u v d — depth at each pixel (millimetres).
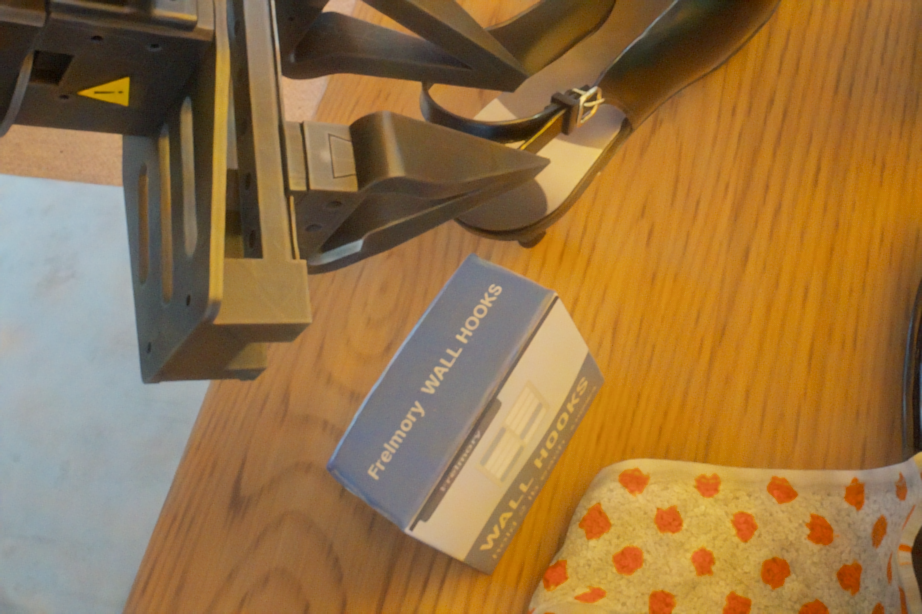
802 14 479
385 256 436
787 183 437
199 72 260
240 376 261
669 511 365
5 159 1353
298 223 278
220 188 241
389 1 320
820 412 390
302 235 283
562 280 424
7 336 624
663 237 430
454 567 374
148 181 274
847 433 385
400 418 305
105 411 596
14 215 665
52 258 648
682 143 451
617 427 393
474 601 367
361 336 420
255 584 376
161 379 249
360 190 273
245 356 259
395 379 311
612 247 430
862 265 417
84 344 617
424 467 297
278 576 377
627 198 440
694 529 362
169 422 590
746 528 364
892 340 401
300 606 371
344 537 382
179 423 589
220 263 234
